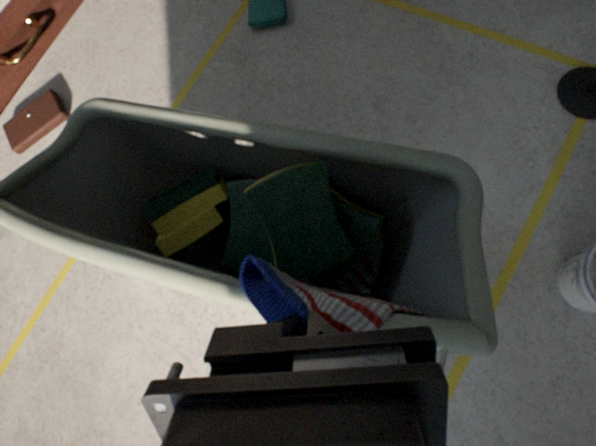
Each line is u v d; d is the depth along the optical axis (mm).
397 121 483
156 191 450
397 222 404
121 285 501
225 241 485
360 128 490
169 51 581
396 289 367
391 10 524
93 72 601
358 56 516
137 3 620
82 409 470
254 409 121
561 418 372
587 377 377
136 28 607
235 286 228
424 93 485
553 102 451
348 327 203
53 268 527
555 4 481
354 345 134
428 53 498
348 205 334
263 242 335
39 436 472
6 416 487
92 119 357
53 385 485
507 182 439
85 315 500
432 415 123
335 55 523
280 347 139
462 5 505
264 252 336
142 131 395
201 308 472
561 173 429
